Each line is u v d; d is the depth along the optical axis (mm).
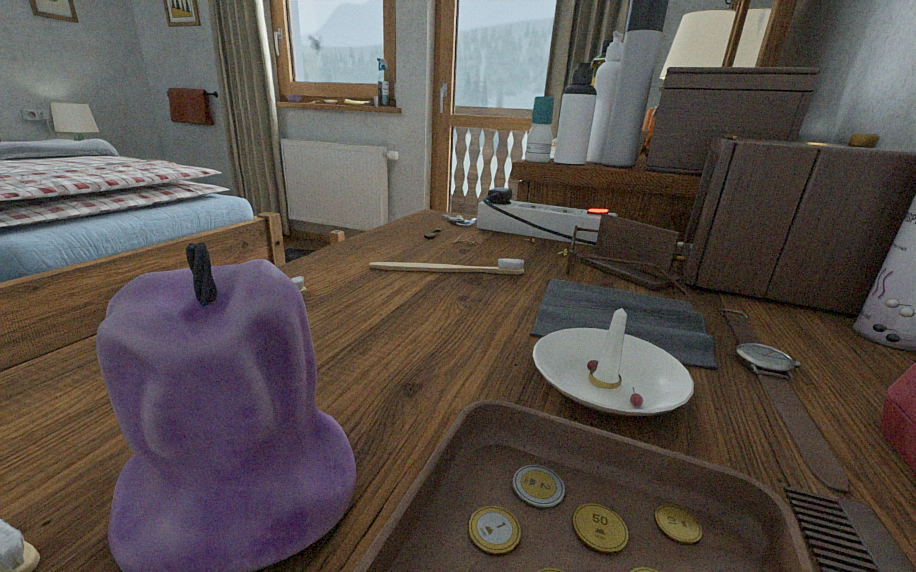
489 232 678
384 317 383
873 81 646
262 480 162
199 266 143
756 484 190
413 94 2550
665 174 663
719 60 1362
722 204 441
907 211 382
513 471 218
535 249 602
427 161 2712
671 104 649
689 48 1382
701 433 258
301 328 165
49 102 2759
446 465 209
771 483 224
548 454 229
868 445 255
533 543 182
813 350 363
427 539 181
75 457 218
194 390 138
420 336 353
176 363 131
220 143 3236
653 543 184
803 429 262
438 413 263
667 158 676
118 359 132
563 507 199
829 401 295
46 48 2695
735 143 421
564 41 1999
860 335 391
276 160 2918
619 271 506
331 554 177
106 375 135
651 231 486
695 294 470
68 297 1230
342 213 2911
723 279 464
